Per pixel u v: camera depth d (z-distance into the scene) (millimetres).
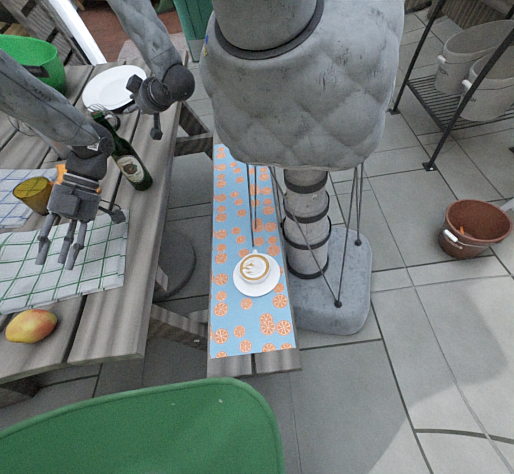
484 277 1287
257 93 470
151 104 726
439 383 1077
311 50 416
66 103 503
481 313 1199
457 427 1010
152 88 679
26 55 1217
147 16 577
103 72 1229
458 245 1269
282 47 414
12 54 1208
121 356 551
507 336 1146
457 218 1382
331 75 439
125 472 768
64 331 587
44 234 553
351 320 1105
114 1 562
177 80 632
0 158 973
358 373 1128
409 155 1777
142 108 748
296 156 583
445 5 2611
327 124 506
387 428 1020
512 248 1347
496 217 1271
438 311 1224
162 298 1408
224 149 1332
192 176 1924
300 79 445
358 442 1007
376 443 1001
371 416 1043
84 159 569
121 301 610
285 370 764
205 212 1722
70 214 532
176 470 750
